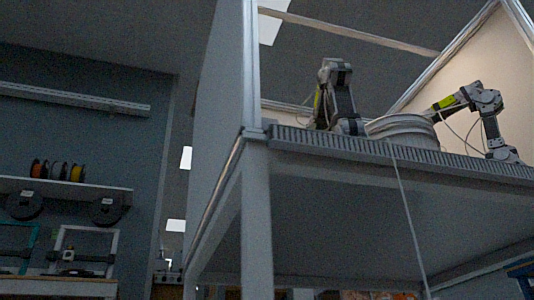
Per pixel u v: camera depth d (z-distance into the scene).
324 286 1.714
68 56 3.377
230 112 0.918
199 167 1.448
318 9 3.080
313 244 1.337
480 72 1.759
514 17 1.574
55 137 2.927
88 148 2.964
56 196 2.650
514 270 1.987
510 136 1.560
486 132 1.249
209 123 1.323
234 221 1.132
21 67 3.168
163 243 7.697
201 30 3.213
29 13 3.010
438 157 0.868
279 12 1.738
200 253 1.240
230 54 1.056
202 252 1.232
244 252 0.664
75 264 2.493
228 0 1.284
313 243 1.328
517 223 1.234
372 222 1.179
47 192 2.594
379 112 4.268
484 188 0.916
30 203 2.305
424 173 0.879
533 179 0.928
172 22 3.138
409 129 1.291
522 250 1.387
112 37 3.244
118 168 2.952
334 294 3.980
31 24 3.098
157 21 3.118
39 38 3.222
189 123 4.320
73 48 3.329
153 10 3.033
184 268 1.546
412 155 0.844
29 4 2.941
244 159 0.767
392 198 1.033
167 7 3.013
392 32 3.304
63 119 3.031
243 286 0.640
